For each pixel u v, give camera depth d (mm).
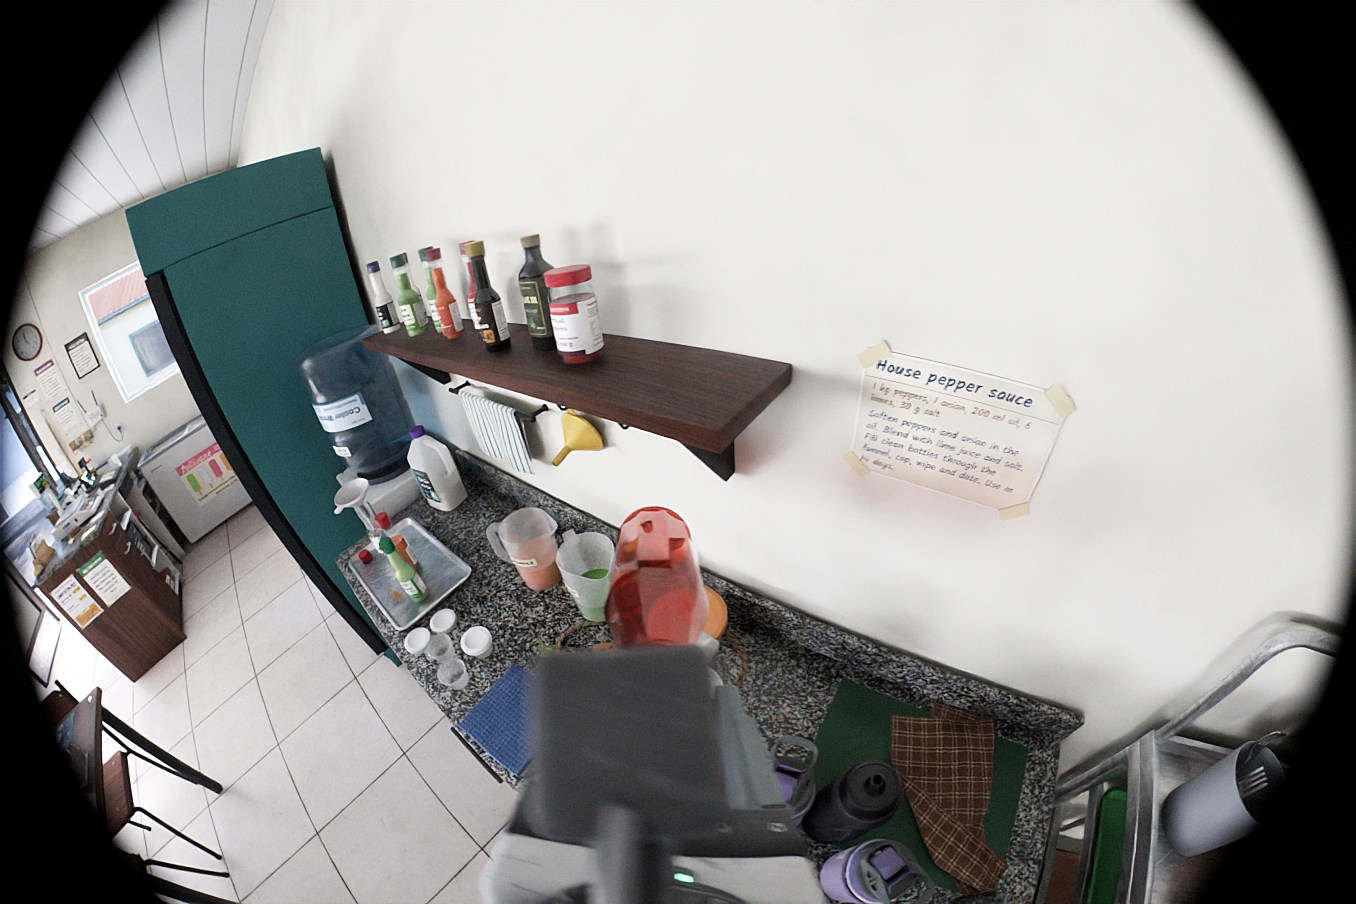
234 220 708
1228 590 241
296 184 818
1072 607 391
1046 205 246
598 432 731
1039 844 338
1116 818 355
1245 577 223
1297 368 137
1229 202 137
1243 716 238
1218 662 263
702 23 308
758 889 70
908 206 318
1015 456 366
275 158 734
